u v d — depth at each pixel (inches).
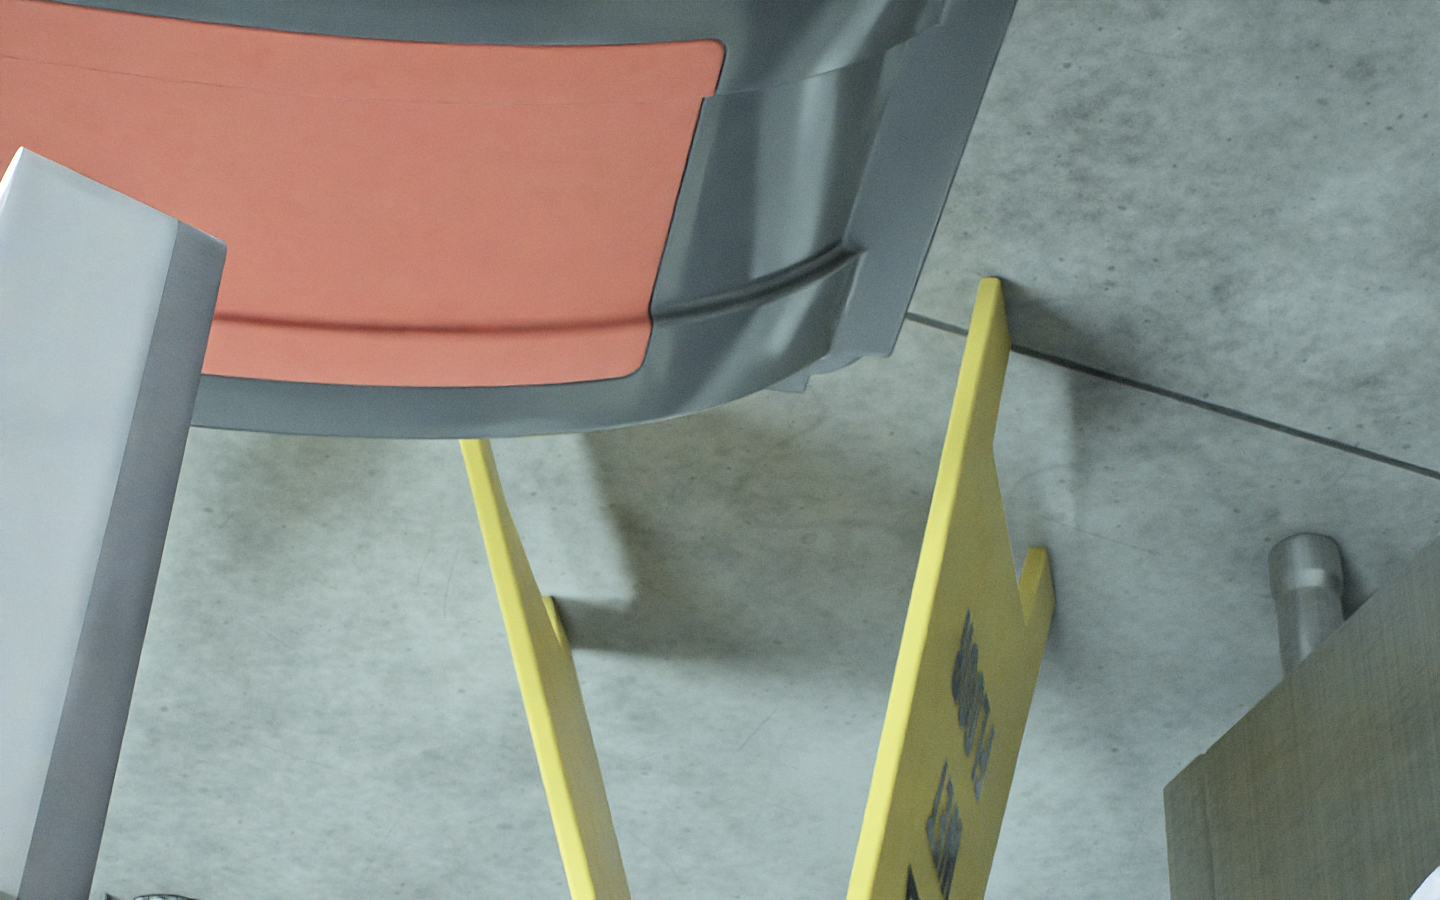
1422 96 72.20
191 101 43.95
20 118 44.31
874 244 49.43
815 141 46.64
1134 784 93.63
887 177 48.30
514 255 46.74
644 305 48.22
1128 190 74.65
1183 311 77.84
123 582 3.72
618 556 85.62
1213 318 78.02
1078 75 71.85
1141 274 76.85
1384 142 73.33
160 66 43.11
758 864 97.25
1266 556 85.23
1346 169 74.02
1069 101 72.48
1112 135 73.28
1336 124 72.91
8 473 3.76
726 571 86.06
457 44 42.99
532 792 94.40
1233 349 78.88
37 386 3.92
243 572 86.40
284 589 86.96
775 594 86.82
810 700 90.61
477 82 43.54
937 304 77.77
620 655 89.07
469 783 94.09
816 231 48.55
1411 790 73.04
